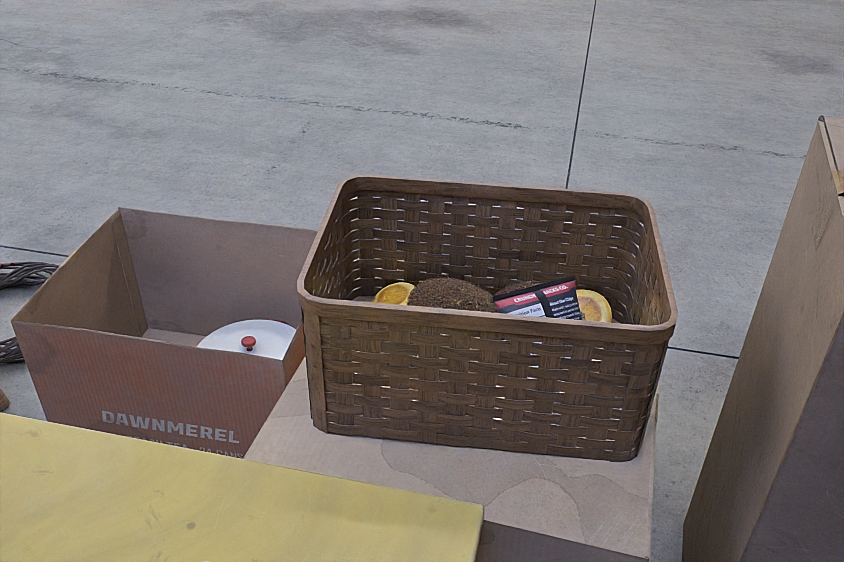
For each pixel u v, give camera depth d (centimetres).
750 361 102.7
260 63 301.6
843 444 75.0
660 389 160.2
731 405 110.1
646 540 83.1
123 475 81.9
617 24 346.9
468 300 102.4
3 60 299.4
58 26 331.7
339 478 82.1
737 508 93.5
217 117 261.6
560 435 89.4
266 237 152.0
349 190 103.8
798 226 89.9
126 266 159.5
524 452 91.9
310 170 233.0
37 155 237.6
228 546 75.2
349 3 364.5
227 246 155.0
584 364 82.8
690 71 302.9
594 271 108.5
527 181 229.9
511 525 83.7
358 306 81.5
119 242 155.7
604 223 103.8
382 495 80.4
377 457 91.0
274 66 299.4
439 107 271.4
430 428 91.0
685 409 155.8
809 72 304.2
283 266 155.3
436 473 89.3
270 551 74.9
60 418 138.6
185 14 347.4
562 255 107.6
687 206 219.9
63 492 80.0
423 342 83.6
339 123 259.6
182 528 76.8
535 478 89.0
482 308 101.7
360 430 92.7
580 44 325.2
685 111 272.4
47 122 256.2
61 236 202.0
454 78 292.9
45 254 195.3
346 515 78.4
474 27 340.2
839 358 70.0
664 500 137.7
